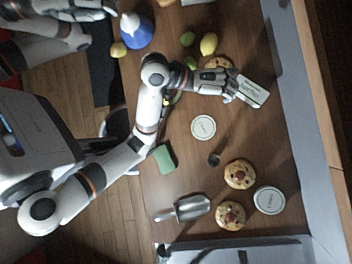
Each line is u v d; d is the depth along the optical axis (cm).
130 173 134.3
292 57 50.8
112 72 165.5
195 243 70.5
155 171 73.8
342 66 36.0
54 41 58.5
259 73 65.7
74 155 56.8
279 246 62.8
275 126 64.6
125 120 135.1
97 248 169.2
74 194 45.8
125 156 58.4
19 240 149.0
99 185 51.0
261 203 63.7
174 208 69.1
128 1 76.4
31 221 39.3
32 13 34.5
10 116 46.5
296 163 62.3
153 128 56.3
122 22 66.1
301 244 61.4
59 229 177.9
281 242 63.9
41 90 182.5
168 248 72.7
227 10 68.0
